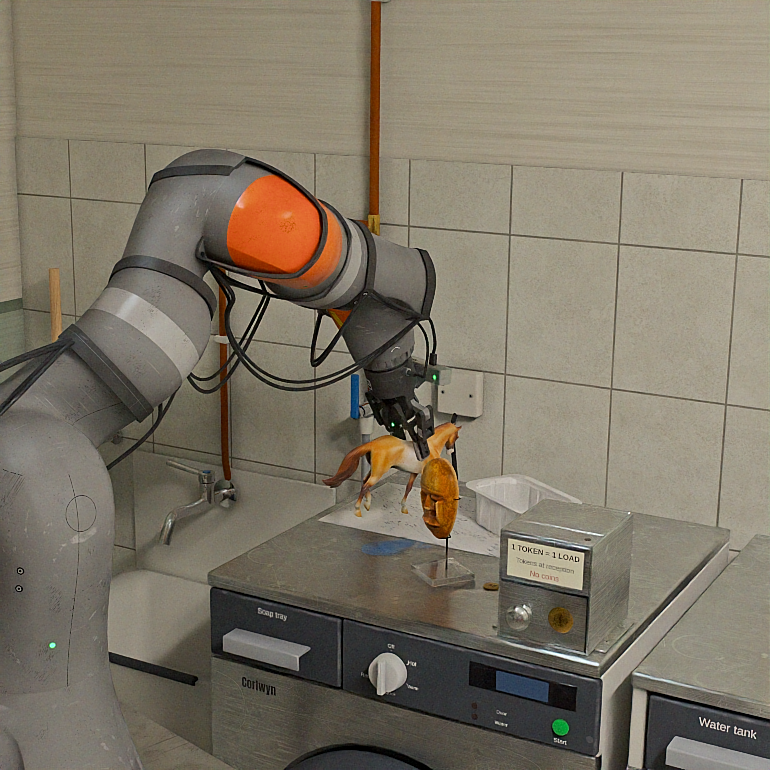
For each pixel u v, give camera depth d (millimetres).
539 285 2422
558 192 2370
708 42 2202
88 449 1485
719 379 2299
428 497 2014
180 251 1611
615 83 2290
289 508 2774
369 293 1880
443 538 2026
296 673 2023
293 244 1612
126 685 2558
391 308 1932
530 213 2403
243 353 1762
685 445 2352
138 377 1542
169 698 2511
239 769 2122
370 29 2489
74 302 2956
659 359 2343
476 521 2294
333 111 2561
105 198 2856
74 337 1531
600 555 1789
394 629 1923
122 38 2761
